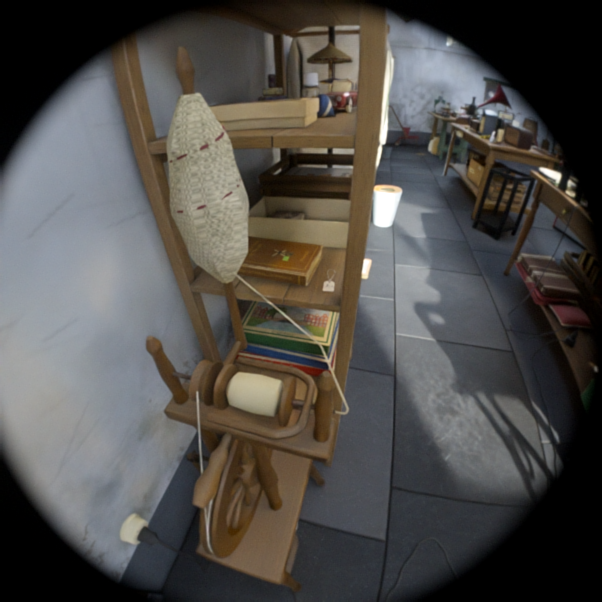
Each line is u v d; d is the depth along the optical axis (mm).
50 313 381
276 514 689
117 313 511
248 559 610
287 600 720
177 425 758
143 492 638
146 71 456
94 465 487
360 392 1290
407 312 1699
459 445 1061
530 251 2225
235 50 723
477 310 1677
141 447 620
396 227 2643
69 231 392
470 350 1437
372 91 305
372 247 2353
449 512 877
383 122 1299
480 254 2202
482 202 2413
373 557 800
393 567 770
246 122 442
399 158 5023
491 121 2453
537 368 1306
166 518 749
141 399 606
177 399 415
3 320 313
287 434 307
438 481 965
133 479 600
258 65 877
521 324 1558
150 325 606
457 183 3752
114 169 448
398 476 995
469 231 2538
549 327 1520
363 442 1109
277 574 583
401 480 982
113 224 470
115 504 545
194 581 762
